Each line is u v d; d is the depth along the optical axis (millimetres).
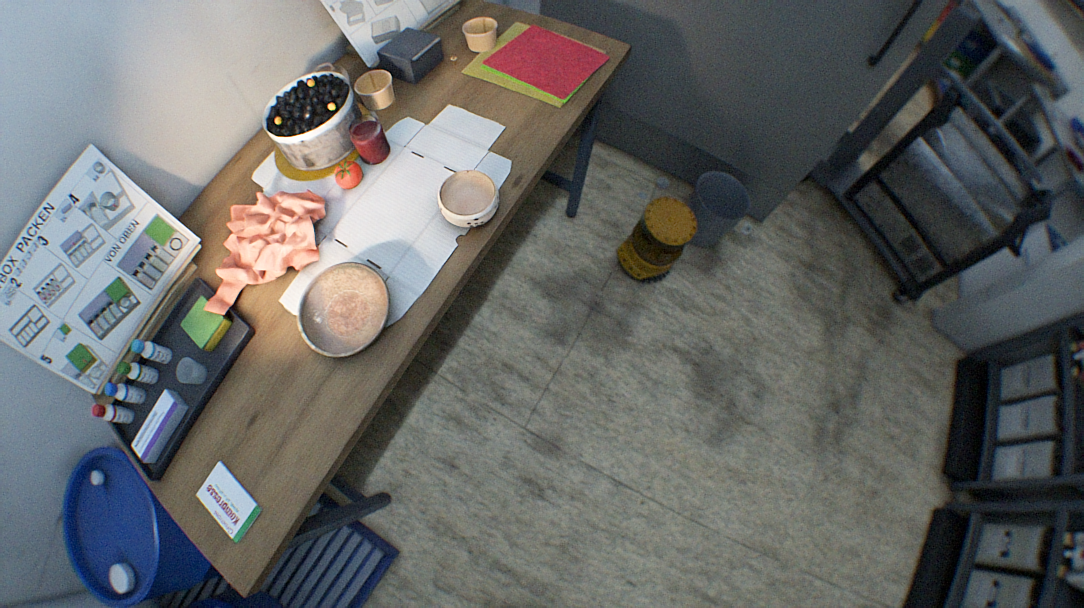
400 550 1188
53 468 599
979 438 1147
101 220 540
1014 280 954
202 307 628
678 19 1131
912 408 1267
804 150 1231
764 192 1509
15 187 398
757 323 1480
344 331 618
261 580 486
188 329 610
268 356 625
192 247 693
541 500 1254
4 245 408
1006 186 836
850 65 883
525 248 1649
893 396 1301
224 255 711
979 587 709
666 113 1501
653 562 1142
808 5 832
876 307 1476
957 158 976
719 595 1067
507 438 1347
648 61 1344
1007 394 1032
